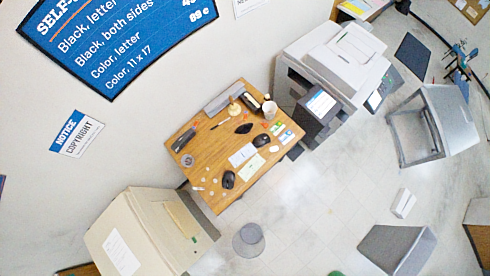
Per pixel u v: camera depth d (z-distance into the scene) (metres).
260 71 1.200
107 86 0.474
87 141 0.543
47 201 0.477
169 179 1.430
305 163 1.741
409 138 1.645
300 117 0.932
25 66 0.190
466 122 0.846
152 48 0.512
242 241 1.567
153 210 0.948
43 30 0.182
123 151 0.773
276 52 1.141
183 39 0.573
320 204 1.592
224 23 0.658
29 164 0.330
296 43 0.952
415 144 1.607
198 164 0.924
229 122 0.979
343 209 1.540
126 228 0.728
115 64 0.444
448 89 0.981
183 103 0.884
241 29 0.754
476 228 0.792
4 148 0.208
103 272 0.643
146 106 0.703
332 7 1.112
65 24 0.226
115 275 0.638
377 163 1.627
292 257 1.457
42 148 0.365
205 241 1.190
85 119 0.479
